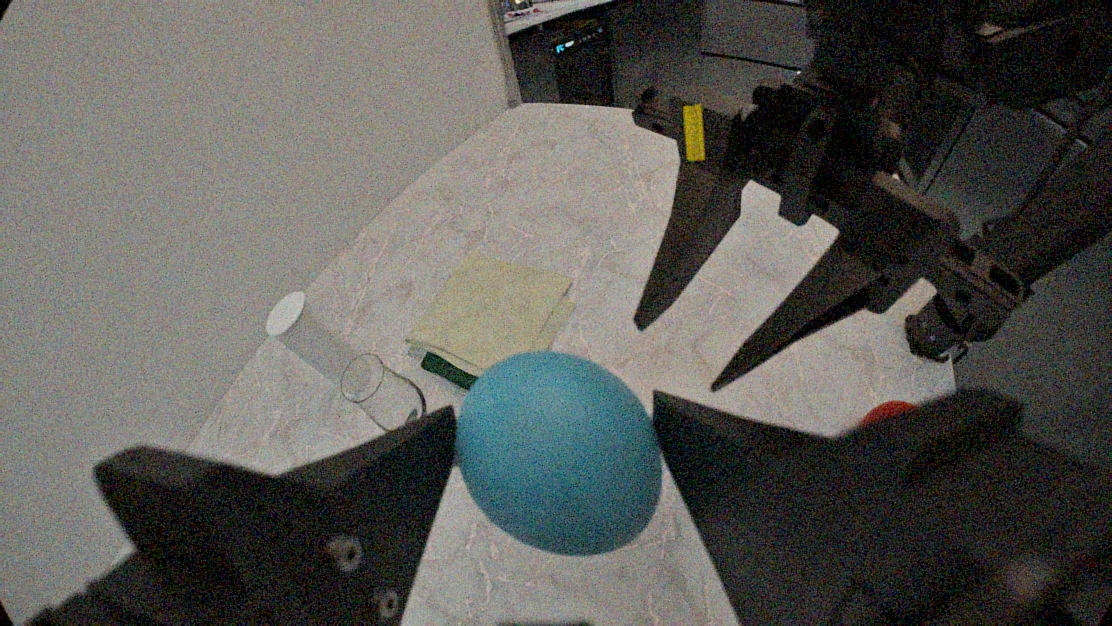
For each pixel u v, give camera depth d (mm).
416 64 533
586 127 669
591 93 1551
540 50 945
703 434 68
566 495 73
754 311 352
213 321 366
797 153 92
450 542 260
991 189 545
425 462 78
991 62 63
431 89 590
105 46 156
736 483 56
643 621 200
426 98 590
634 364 341
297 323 268
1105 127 238
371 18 412
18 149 124
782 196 108
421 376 370
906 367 269
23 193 136
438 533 265
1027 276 147
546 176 568
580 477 74
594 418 80
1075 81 55
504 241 481
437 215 552
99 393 230
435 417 88
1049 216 124
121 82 181
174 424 326
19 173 129
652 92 143
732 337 339
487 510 81
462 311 394
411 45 503
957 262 68
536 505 73
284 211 430
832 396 276
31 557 151
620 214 479
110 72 169
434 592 232
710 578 211
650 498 86
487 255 469
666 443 88
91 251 204
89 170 183
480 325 376
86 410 217
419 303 437
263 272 427
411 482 70
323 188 479
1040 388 344
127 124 202
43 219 156
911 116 82
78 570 195
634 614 205
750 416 286
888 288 88
